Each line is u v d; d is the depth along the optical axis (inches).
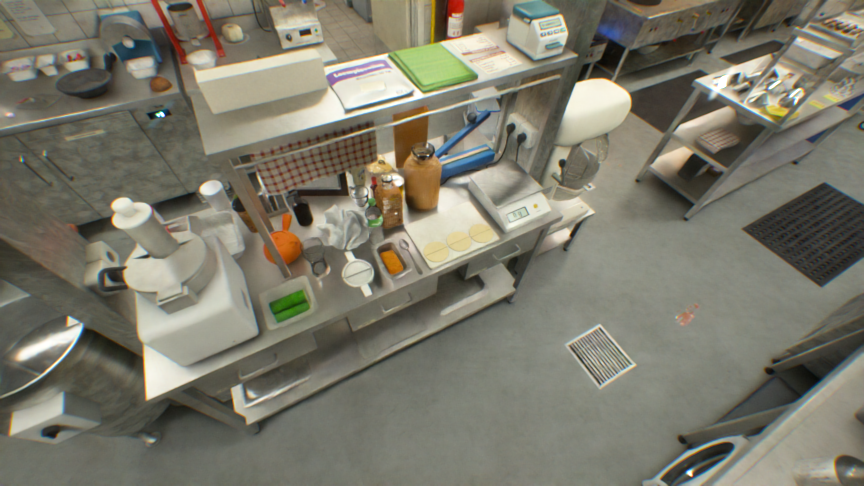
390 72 43.97
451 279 84.70
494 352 84.83
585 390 80.15
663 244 106.18
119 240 101.56
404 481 68.94
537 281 97.14
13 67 85.51
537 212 62.04
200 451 71.05
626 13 135.52
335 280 54.77
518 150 69.41
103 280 38.23
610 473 70.71
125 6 89.96
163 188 100.35
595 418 76.70
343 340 77.46
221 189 58.28
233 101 38.81
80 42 90.33
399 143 66.07
